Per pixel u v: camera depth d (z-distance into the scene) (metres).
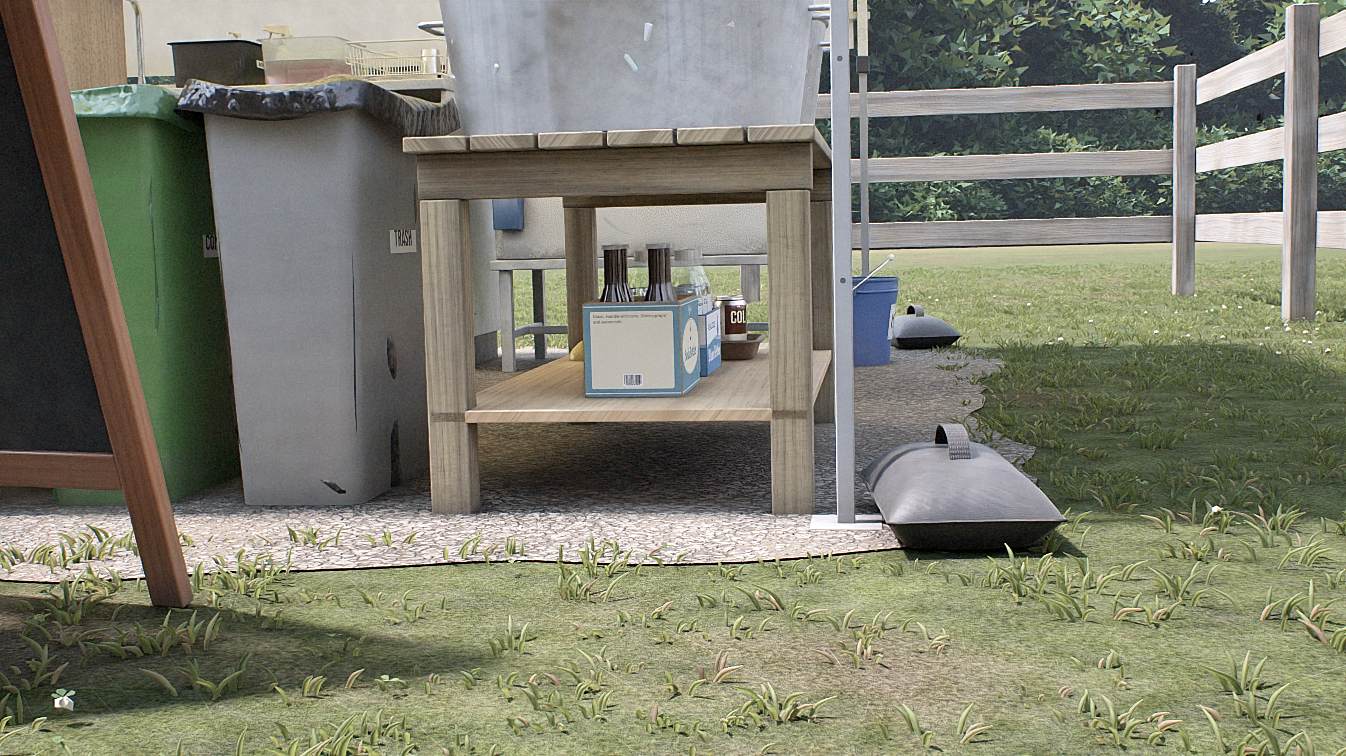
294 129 2.293
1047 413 3.310
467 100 2.288
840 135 2.063
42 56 1.527
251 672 1.473
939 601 1.684
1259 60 6.703
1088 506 2.222
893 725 1.271
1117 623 1.574
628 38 2.183
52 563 1.921
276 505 2.379
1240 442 2.815
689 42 2.180
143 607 1.747
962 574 1.770
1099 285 9.411
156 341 2.378
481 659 1.499
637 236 4.500
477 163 2.222
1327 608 1.550
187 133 2.444
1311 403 3.372
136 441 1.668
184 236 2.444
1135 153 8.210
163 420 2.400
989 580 1.738
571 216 3.244
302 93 2.242
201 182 2.499
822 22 2.729
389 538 2.029
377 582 1.844
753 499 2.329
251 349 2.350
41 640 1.612
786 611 1.657
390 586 1.822
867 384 3.976
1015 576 1.703
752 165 2.169
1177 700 1.318
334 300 2.322
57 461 1.717
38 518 2.316
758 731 1.264
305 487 2.369
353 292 2.326
